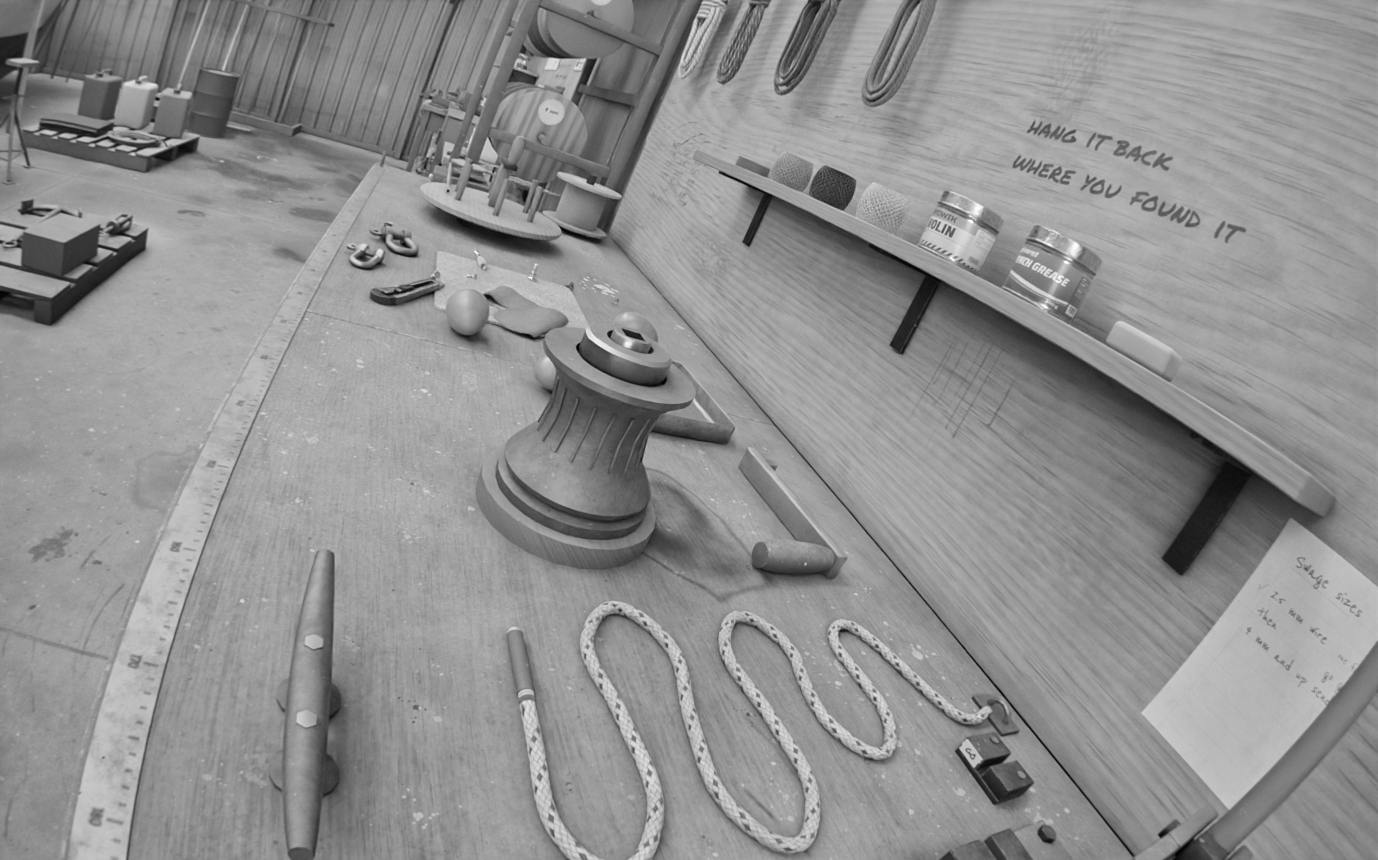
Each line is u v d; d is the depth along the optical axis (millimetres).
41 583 1002
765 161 1265
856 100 1039
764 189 980
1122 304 582
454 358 788
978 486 699
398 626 396
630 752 383
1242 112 478
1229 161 490
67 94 4273
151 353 1896
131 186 3065
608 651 462
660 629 493
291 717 259
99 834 184
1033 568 615
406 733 329
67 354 1642
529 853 296
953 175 819
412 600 422
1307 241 420
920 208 864
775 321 1120
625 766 375
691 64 1589
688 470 784
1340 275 391
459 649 403
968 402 736
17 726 729
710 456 846
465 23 6468
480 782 323
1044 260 560
